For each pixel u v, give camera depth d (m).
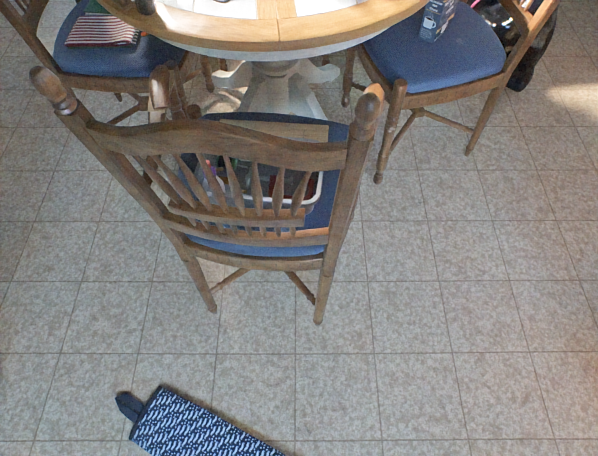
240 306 1.410
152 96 0.960
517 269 1.482
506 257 1.508
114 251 1.521
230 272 1.477
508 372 1.293
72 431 1.205
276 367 1.303
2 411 1.233
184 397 1.255
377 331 1.364
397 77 1.306
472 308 1.405
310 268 1.044
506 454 1.173
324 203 1.034
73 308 1.405
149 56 1.343
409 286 1.448
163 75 0.990
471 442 1.189
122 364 1.307
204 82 2.013
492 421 1.219
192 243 1.030
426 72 1.303
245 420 1.222
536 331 1.362
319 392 1.264
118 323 1.377
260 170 1.083
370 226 1.579
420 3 1.042
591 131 1.843
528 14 1.292
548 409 1.236
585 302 1.415
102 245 1.535
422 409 1.237
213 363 1.309
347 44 1.095
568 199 1.645
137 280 1.460
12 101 1.945
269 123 1.151
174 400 1.240
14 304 1.412
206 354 1.324
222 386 1.273
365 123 0.518
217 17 0.992
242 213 0.768
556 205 1.630
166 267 1.487
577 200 1.643
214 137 0.537
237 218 0.775
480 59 1.338
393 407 1.240
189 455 1.163
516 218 1.598
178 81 1.363
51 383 1.275
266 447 1.174
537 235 1.557
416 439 1.194
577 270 1.480
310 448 1.182
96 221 1.590
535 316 1.389
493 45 1.375
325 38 0.962
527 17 1.284
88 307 1.407
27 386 1.271
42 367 1.301
